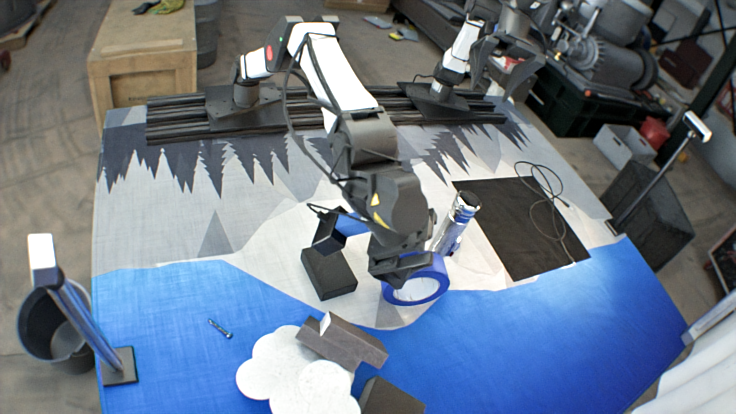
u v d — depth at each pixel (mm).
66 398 1007
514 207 993
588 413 640
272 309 648
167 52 1336
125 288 591
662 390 687
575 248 951
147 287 606
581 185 1170
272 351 592
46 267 277
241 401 531
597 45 2698
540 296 813
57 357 1082
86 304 1096
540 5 548
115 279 595
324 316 614
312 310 666
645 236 2033
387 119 516
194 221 721
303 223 787
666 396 576
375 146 498
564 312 799
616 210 2382
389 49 3354
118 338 532
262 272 690
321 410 499
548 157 1223
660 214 1961
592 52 2733
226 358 569
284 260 719
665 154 3424
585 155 3040
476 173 1048
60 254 1347
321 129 1005
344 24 3532
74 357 979
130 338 539
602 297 859
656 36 9134
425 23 3532
